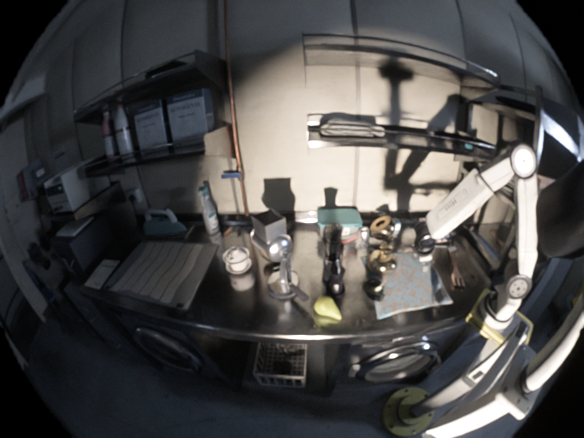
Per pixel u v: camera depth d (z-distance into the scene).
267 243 0.641
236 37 0.701
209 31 0.679
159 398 0.936
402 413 0.772
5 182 0.600
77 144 0.946
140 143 0.784
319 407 0.980
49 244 1.275
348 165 0.971
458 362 1.019
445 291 0.634
